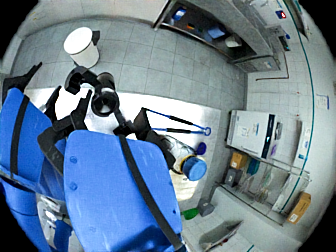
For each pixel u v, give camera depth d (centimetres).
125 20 92.7
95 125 31.9
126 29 96.9
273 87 131.7
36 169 5.9
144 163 9.4
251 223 98.0
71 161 5.4
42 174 19.9
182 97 140.3
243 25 64.5
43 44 48.7
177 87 135.4
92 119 31.2
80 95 28.2
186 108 43.9
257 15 65.7
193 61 138.2
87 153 6.5
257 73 160.1
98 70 96.5
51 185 21.5
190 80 140.9
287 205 72.5
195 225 144.8
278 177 110.2
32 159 5.6
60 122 6.9
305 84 68.1
